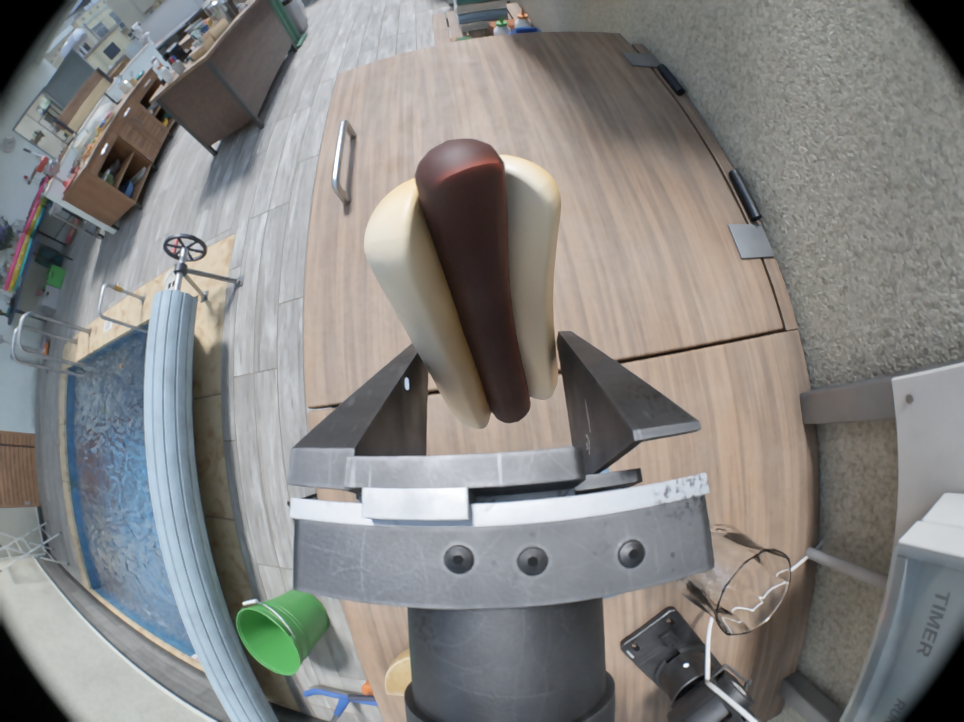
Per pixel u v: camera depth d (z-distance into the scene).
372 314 0.359
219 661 0.698
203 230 1.528
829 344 0.258
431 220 0.080
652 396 0.087
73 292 1.825
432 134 0.403
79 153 1.085
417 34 1.702
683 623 0.253
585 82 0.404
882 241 0.154
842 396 0.219
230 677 0.689
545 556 0.059
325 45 1.842
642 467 0.303
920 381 0.112
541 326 0.137
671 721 0.149
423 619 0.063
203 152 1.738
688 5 0.259
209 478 1.230
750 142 0.302
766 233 0.336
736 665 0.232
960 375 0.069
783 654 0.219
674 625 0.254
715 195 0.349
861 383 0.192
